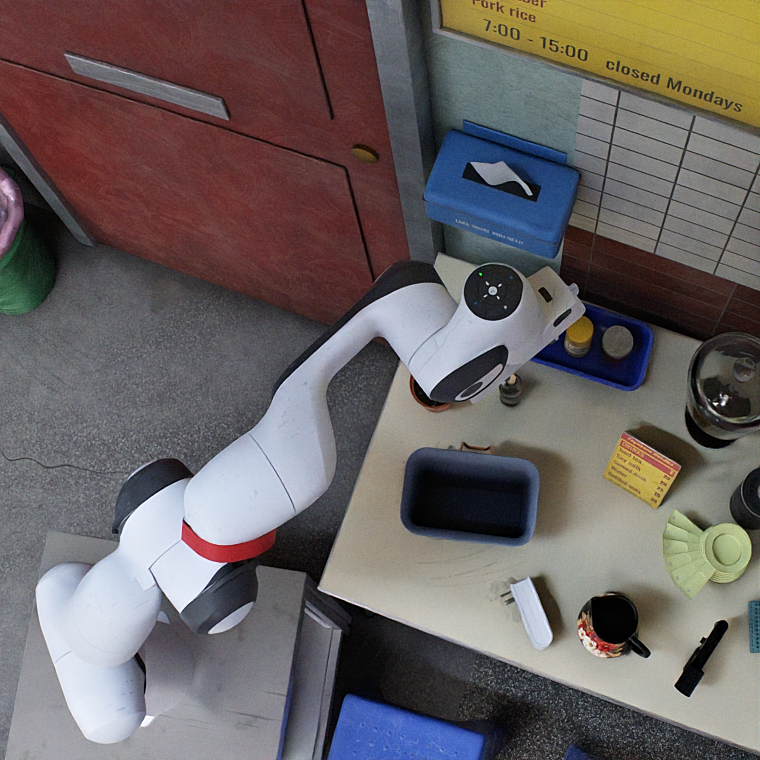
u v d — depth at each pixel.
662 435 2.018
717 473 1.992
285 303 2.863
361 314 1.487
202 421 2.860
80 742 1.999
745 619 1.923
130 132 2.198
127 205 2.614
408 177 1.890
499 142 1.765
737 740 1.873
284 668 2.002
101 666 1.574
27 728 2.014
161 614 2.036
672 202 1.732
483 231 1.793
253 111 1.922
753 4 1.236
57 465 2.865
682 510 1.981
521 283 1.428
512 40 1.496
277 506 1.396
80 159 2.448
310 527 2.767
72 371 2.926
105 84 2.048
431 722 2.180
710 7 1.272
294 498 1.403
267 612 2.030
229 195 2.308
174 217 2.565
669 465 1.874
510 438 2.042
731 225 1.722
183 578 1.435
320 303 2.731
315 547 2.754
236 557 1.412
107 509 2.824
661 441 2.015
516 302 1.417
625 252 1.954
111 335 2.942
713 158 1.572
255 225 2.411
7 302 2.880
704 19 1.296
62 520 2.827
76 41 1.909
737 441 2.003
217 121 2.015
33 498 2.849
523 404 2.056
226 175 2.216
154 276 2.973
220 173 2.218
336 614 2.492
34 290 2.907
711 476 1.991
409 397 2.078
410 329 1.472
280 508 1.400
